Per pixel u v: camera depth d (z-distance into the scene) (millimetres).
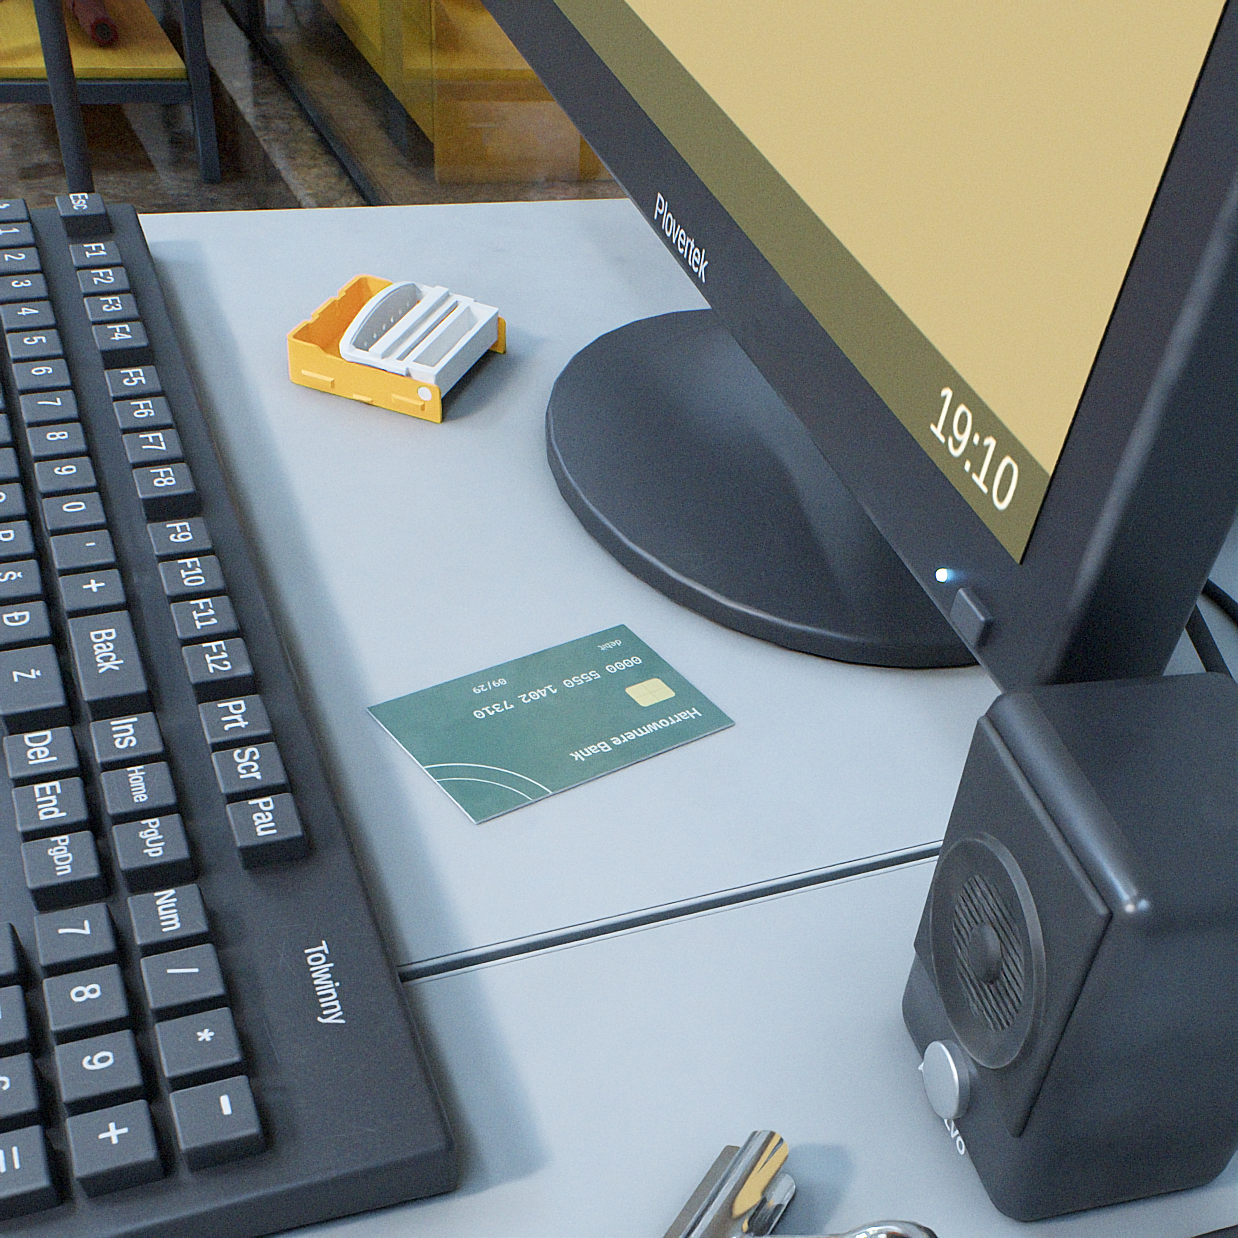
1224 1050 317
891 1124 364
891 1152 359
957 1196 353
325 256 601
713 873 410
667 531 490
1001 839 311
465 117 2450
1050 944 299
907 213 356
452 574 479
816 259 395
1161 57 278
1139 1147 336
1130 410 300
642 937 391
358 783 411
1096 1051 303
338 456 511
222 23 2802
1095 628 331
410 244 619
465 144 2479
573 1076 358
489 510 505
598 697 449
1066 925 292
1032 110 312
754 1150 334
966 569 357
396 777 415
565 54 525
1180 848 287
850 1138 359
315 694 431
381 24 2549
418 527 492
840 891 413
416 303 565
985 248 332
